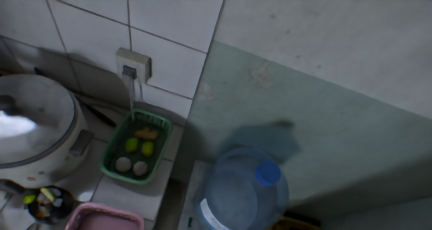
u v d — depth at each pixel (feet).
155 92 2.446
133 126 2.702
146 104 2.672
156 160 2.570
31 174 1.818
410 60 1.598
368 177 3.111
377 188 3.330
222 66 1.988
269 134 2.723
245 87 2.146
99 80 2.470
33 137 1.703
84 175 2.313
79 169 2.329
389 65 1.662
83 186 2.261
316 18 1.488
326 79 1.880
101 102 2.765
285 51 1.738
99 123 2.627
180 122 2.855
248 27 1.636
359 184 3.339
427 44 1.484
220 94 2.301
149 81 2.315
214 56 1.915
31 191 2.128
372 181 3.183
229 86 2.178
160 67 2.116
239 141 3.003
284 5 1.460
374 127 2.249
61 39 2.067
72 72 2.449
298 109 2.253
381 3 1.342
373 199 3.681
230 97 2.308
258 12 1.531
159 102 2.585
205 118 2.714
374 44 1.554
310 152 2.875
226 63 1.951
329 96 2.028
